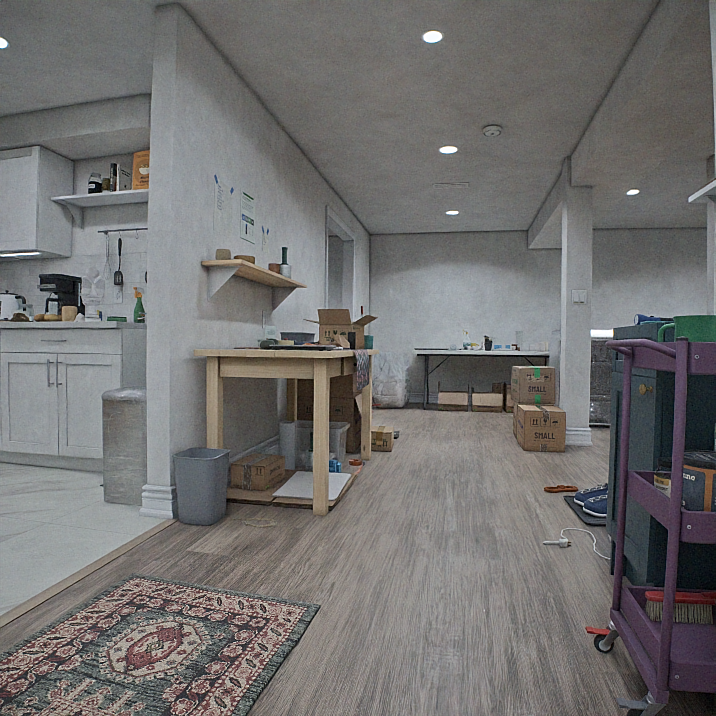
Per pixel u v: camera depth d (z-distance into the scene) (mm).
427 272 6794
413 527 2134
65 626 1290
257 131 3075
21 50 2475
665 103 2508
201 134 2408
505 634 1319
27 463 3049
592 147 3261
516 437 4183
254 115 3023
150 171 2193
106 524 2089
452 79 2820
